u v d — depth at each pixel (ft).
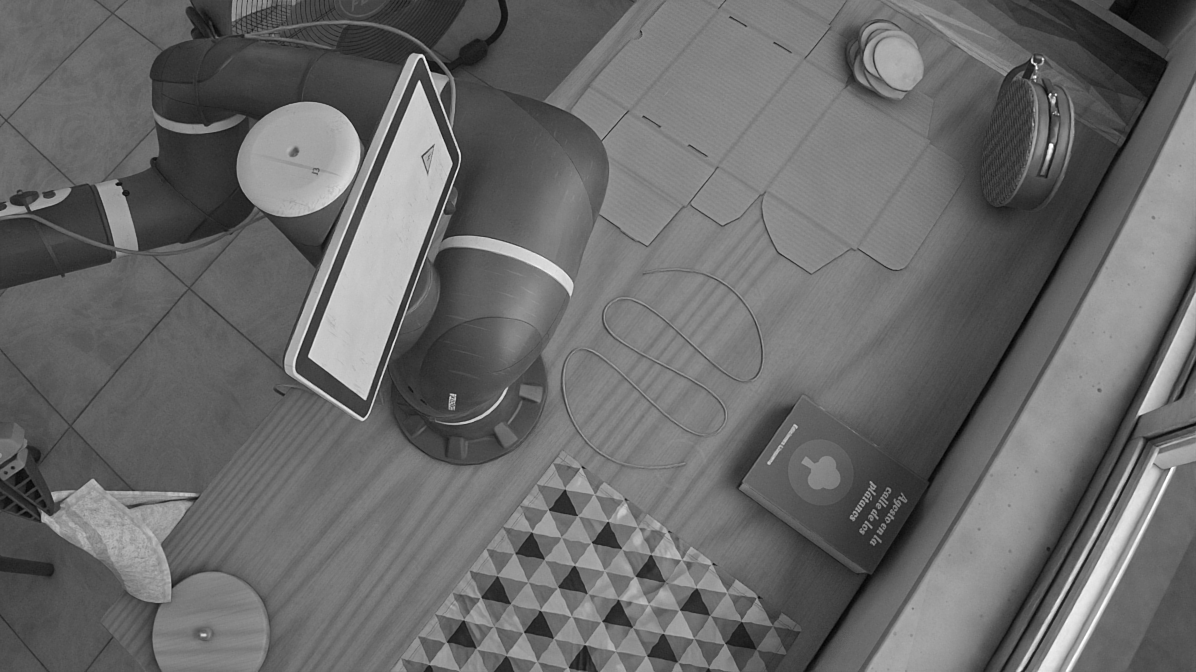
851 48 3.968
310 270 6.438
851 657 2.834
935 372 3.524
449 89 2.575
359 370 2.041
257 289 6.396
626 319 3.625
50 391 6.153
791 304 3.634
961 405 3.475
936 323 3.594
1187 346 2.617
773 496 3.177
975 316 3.601
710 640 3.193
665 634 3.204
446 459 3.409
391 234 2.032
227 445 6.000
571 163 2.503
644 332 3.605
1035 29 4.094
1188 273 2.743
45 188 6.748
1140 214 2.818
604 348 3.585
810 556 3.291
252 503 3.393
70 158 6.838
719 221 3.756
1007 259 3.686
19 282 2.659
